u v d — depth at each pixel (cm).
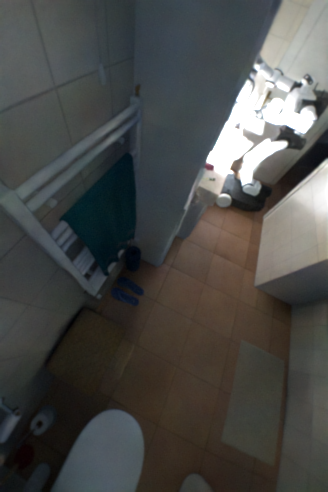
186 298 165.2
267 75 144.3
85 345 93.0
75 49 32.4
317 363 125.9
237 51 39.1
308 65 156.7
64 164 33.3
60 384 120.5
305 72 161.6
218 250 197.6
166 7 37.9
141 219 118.7
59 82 32.8
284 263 151.1
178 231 190.4
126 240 87.9
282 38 158.8
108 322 100.3
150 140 68.9
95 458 75.7
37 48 26.5
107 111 49.9
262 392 135.2
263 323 164.0
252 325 161.6
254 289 180.3
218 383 135.0
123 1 36.2
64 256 49.0
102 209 54.1
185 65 45.6
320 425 104.0
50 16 25.7
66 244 47.5
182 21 38.9
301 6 137.2
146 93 55.6
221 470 109.3
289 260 146.4
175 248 190.4
